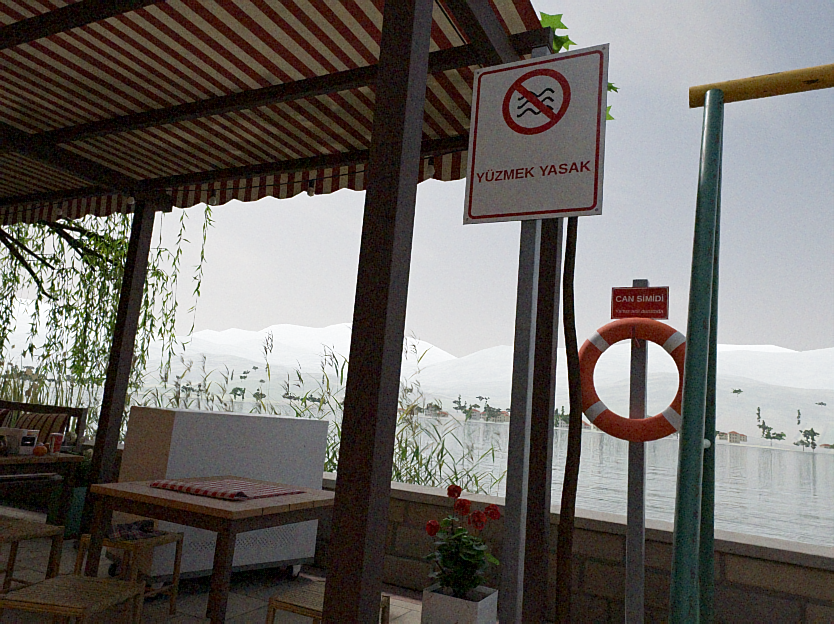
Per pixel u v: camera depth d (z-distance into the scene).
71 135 3.690
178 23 2.612
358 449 1.489
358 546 1.441
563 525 2.740
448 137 3.409
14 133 3.627
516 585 1.344
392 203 1.577
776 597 2.899
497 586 3.456
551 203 1.464
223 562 2.127
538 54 1.558
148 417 3.438
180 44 2.765
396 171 1.590
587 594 3.259
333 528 1.480
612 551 3.235
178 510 2.278
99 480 4.075
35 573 3.456
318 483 3.783
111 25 2.684
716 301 2.318
